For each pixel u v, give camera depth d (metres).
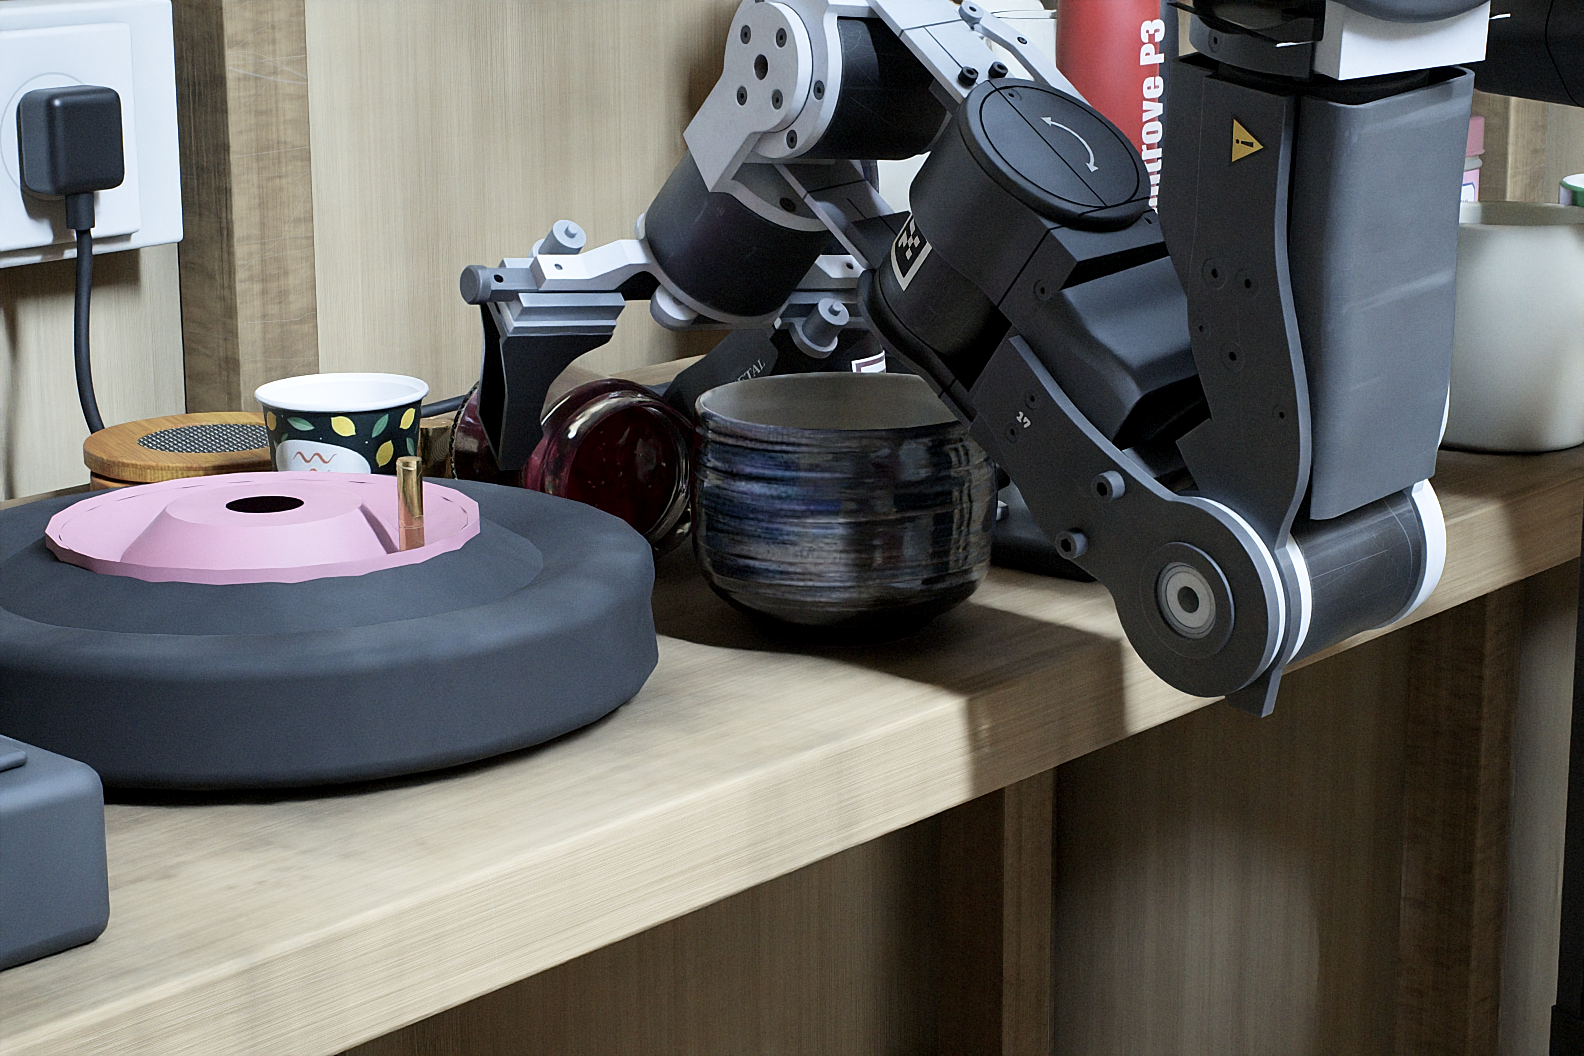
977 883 1.756
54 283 1.315
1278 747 1.752
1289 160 0.856
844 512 1.004
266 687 0.873
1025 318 0.948
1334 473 0.880
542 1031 1.612
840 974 1.796
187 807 0.886
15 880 0.759
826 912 1.777
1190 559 0.901
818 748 0.937
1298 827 1.753
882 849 1.809
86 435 1.339
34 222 1.245
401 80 1.444
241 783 0.879
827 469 1.001
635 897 0.881
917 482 1.008
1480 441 1.325
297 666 0.874
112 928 0.794
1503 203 1.373
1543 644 1.634
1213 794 1.786
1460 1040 1.664
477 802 0.889
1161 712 1.073
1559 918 1.657
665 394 1.170
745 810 0.912
